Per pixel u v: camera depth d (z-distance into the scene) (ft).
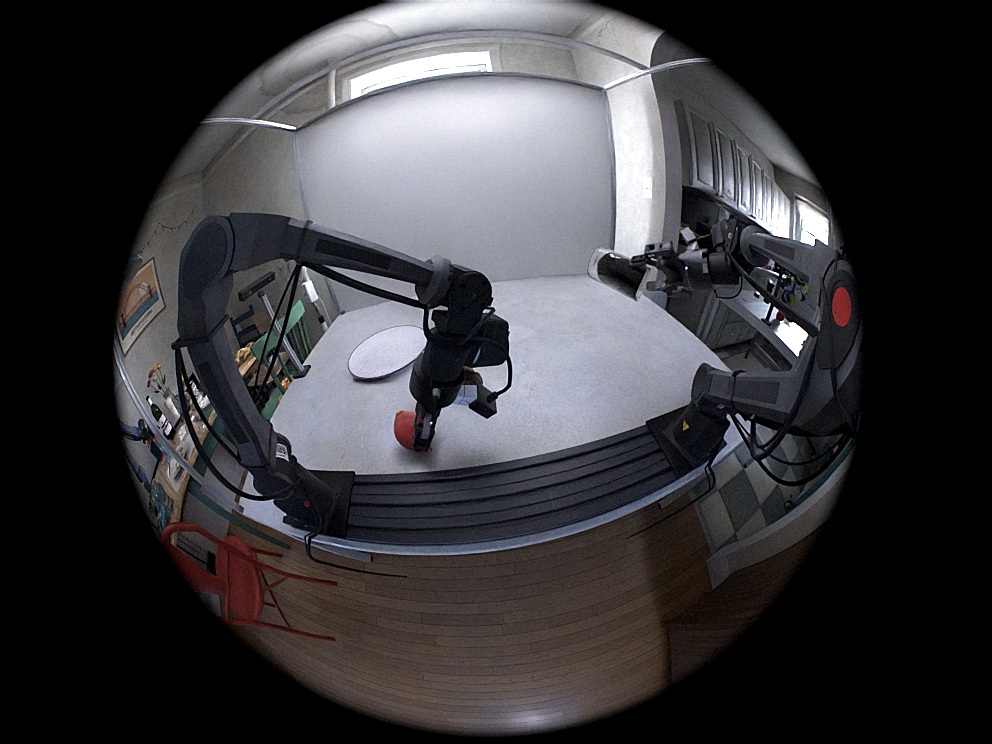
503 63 1.813
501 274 3.445
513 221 2.944
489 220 2.903
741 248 0.494
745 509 1.694
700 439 0.848
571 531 0.910
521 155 2.319
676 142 1.461
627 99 1.479
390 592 1.953
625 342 2.022
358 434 1.505
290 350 1.986
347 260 0.544
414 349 2.219
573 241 3.199
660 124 1.336
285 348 1.939
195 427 1.299
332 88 1.388
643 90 1.061
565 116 1.884
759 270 2.938
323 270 0.596
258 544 1.936
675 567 1.639
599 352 1.948
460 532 0.869
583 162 2.381
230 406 0.440
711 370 0.745
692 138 1.908
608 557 2.147
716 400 0.651
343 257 0.532
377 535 0.843
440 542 0.834
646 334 2.091
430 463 1.308
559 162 2.394
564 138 2.137
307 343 3.314
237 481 2.873
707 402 0.764
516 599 1.907
